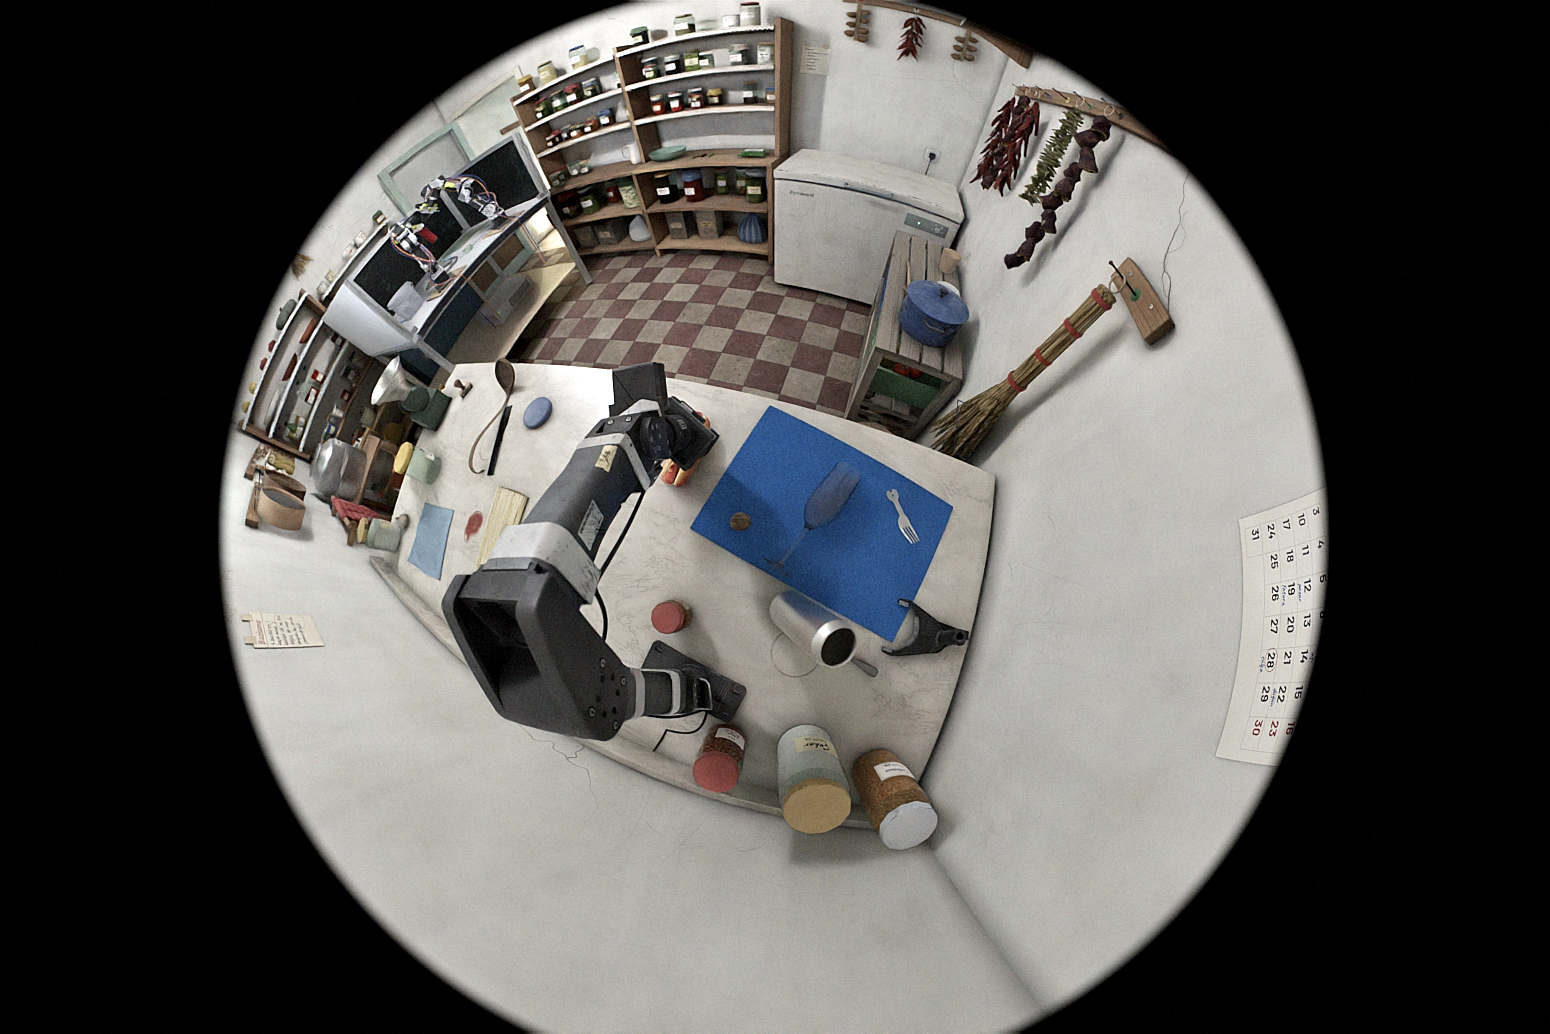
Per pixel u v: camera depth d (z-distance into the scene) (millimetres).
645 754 472
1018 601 446
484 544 553
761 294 1686
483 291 1639
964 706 487
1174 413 163
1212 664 83
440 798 156
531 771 310
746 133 916
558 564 159
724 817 389
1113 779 144
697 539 562
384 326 515
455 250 859
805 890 255
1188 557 144
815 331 1626
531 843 188
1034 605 403
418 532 562
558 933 90
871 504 569
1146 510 216
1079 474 353
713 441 511
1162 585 177
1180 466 161
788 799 315
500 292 1379
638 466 282
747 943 153
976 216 764
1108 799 135
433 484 590
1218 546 103
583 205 1273
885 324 873
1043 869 147
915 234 1043
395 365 412
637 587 547
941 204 835
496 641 156
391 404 1310
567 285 1777
